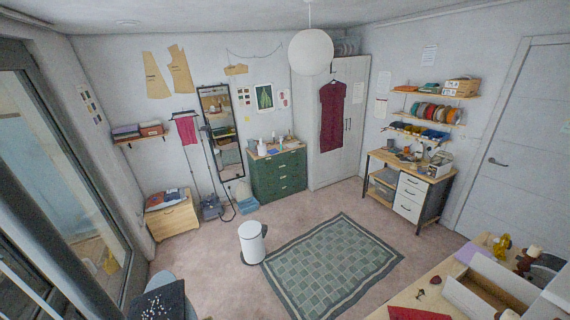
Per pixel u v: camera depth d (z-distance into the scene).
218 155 3.067
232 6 1.419
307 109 2.939
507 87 1.800
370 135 3.347
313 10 1.756
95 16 1.391
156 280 1.298
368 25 2.863
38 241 0.867
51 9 1.170
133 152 2.573
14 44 1.331
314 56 1.308
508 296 1.016
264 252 2.372
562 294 0.338
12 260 0.988
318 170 3.328
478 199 2.233
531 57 1.650
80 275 1.022
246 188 3.291
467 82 1.877
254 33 2.672
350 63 2.812
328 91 2.741
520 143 1.833
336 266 2.238
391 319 0.998
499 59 1.812
